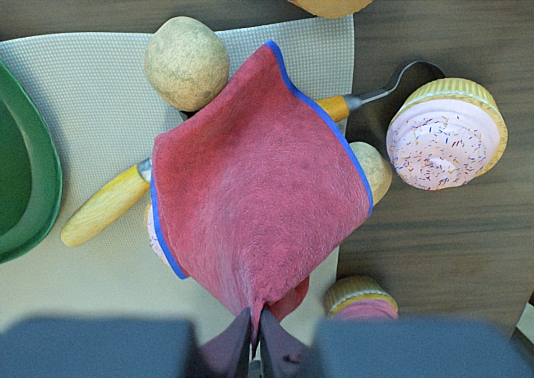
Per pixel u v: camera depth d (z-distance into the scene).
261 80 0.190
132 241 0.275
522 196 0.252
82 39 0.196
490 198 0.253
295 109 0.197
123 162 0.238
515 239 0.274
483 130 0.164
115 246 0.278
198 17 0.191
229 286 0.156
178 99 0.172
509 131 0.226
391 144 0.190
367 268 0.290
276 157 0.176
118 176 0.229
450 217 0.262
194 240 0.185
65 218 0.263
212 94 0.179
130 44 0.198
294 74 0.207
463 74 0.207
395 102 0.216
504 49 0.200
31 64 0.204
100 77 0.208
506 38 0.196
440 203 0.256
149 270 0.292
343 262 0.287
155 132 0.226
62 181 0.231
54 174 0.236
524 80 0.209
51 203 0.247
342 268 0.291
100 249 0.279
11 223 0.250
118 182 0.226
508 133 0.227
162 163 0.176
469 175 0.173
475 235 0.272
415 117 0.175
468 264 0.288
